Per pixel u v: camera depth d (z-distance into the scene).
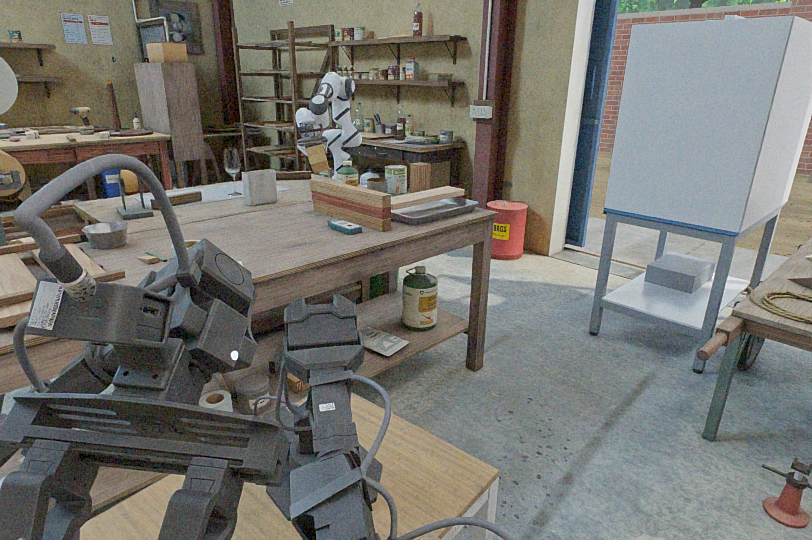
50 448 0.273
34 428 0.280
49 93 5.663
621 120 2.453
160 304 0.249
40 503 0.255
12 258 1.501
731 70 2.097
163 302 0.253
